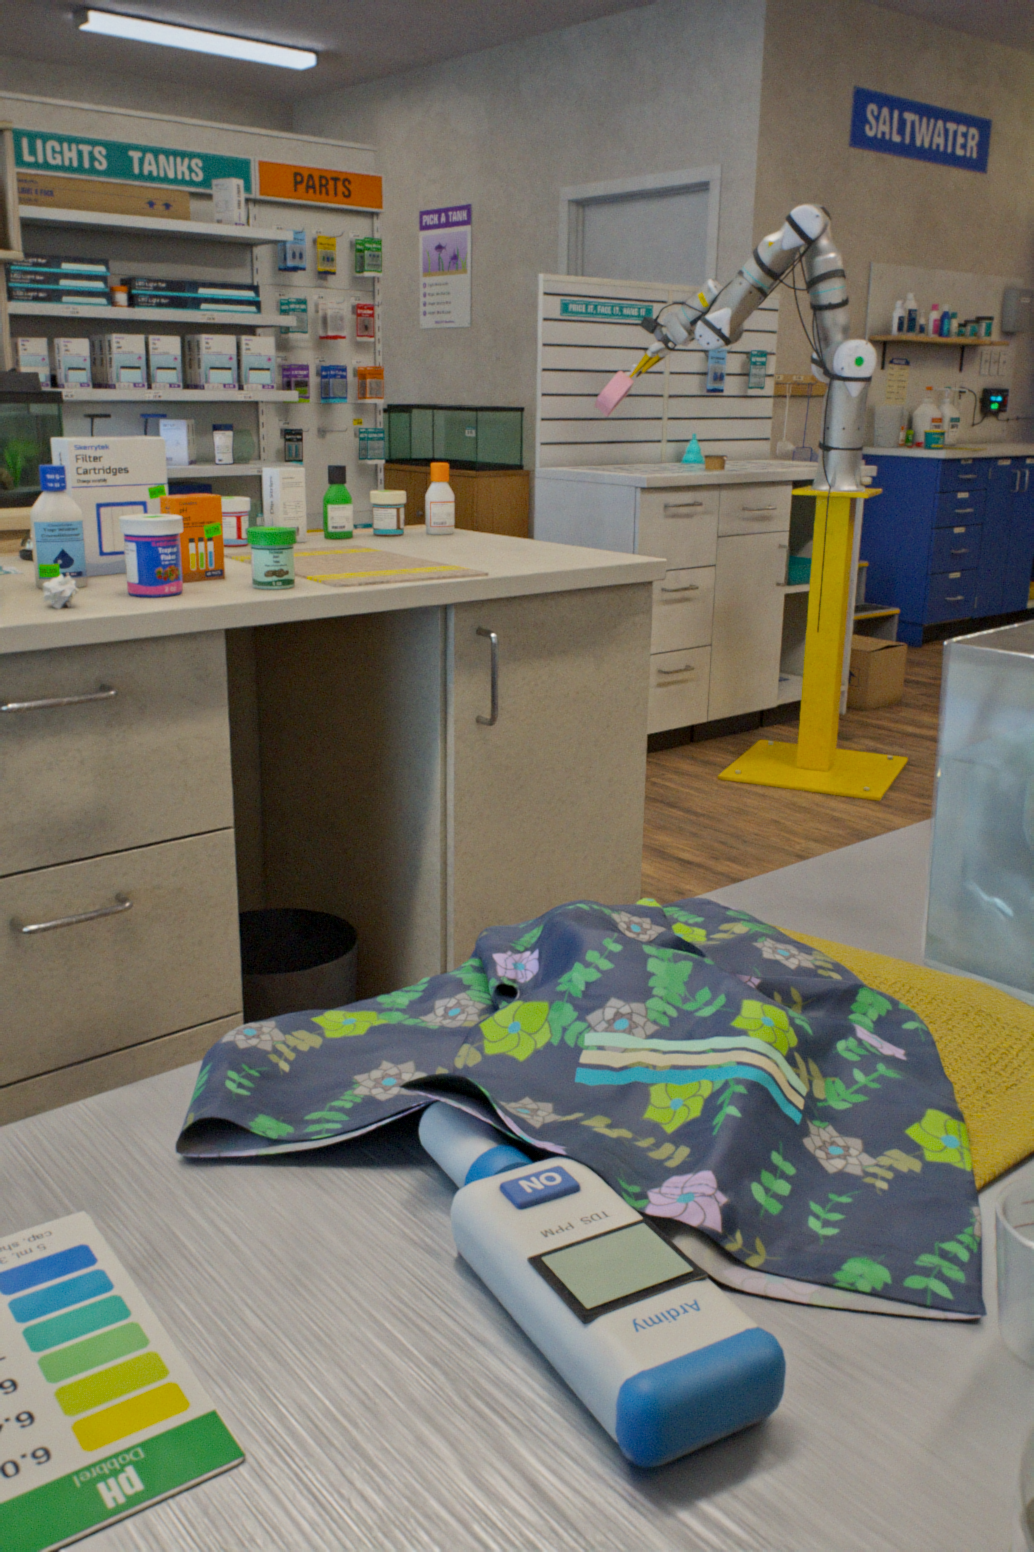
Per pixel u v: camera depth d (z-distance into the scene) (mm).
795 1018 501
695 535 4230
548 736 2040
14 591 1674
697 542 4243
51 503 1664
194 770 1662
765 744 4500
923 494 6148
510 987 576
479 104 6757
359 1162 459
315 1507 318
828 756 4173
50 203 4607
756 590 4481
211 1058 503
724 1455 335
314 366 5693
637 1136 459
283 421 5654
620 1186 420
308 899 2304
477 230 6930
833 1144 463
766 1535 312
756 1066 466
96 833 1596
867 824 3727
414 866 2035
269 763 2328
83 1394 350
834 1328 381
